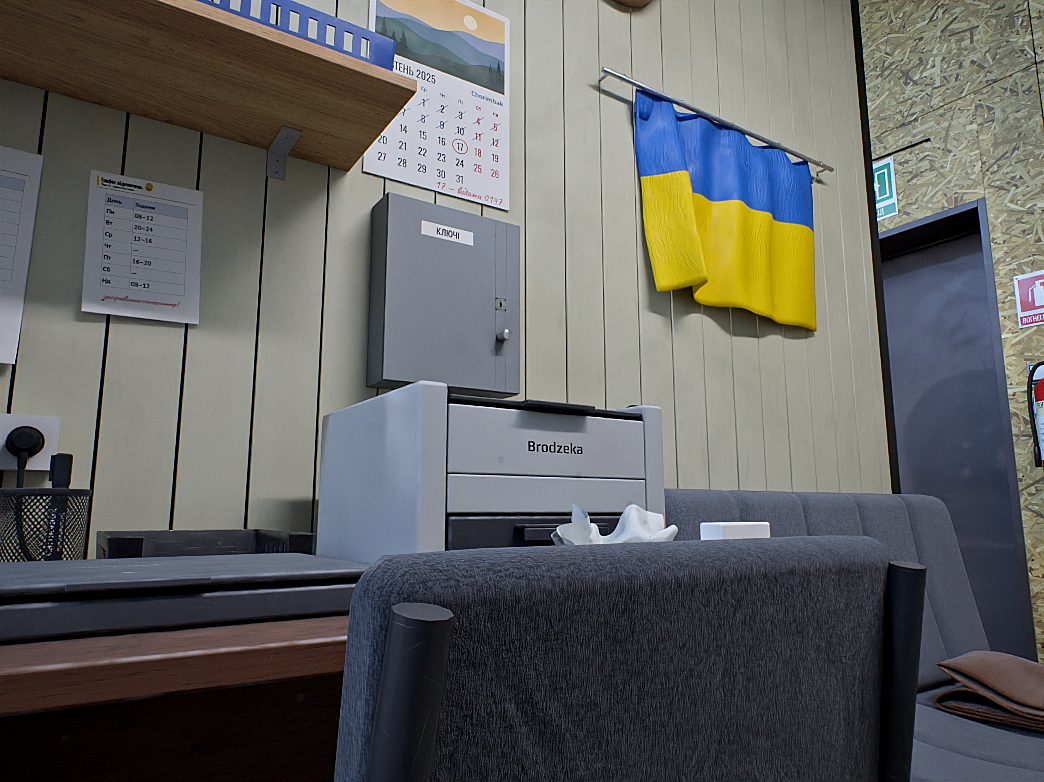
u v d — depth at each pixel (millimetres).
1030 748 1211
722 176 1737
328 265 1168
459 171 1332
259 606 472
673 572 335
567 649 294
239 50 890
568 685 295
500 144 1394
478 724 268
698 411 1607
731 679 361
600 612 305
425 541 733
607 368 1474
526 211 1414
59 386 939
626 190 1578
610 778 310
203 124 1061
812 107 2044
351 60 929
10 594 397
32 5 811
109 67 924
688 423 1584
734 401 1685
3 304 916
